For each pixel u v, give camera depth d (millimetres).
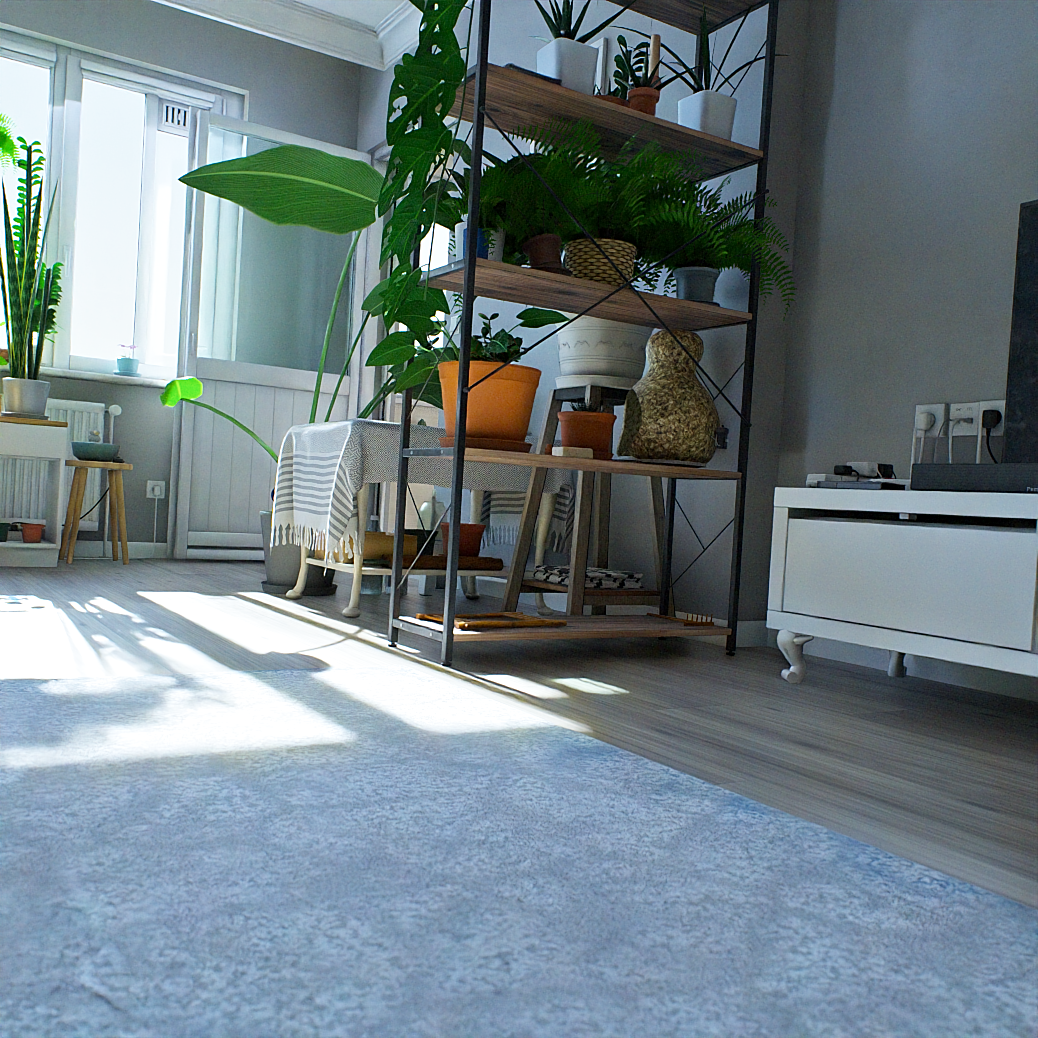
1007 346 2488
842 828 1300
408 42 5029
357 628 2917
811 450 2989
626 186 2516
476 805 1266
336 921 902
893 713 2112
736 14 2913
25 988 757
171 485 4936
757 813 1306
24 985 761
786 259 3072
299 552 3713
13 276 4245
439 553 4026
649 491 3171
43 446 4171
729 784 1476
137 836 1087
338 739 1560
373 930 888
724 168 2904
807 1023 773
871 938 938
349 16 5028
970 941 947
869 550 2223
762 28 3012
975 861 1206
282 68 5352
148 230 5096
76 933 851
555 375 3851
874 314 2822
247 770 1361
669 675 2419
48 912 889
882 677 2597
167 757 1403
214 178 2954
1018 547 1937
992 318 2524
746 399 2810
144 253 5090
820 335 2980
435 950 856
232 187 3007
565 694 2095
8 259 4226
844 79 2949
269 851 1065
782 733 1847
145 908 907
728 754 1660
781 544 2436
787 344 3086
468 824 1191
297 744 1515
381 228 5487
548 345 3900
